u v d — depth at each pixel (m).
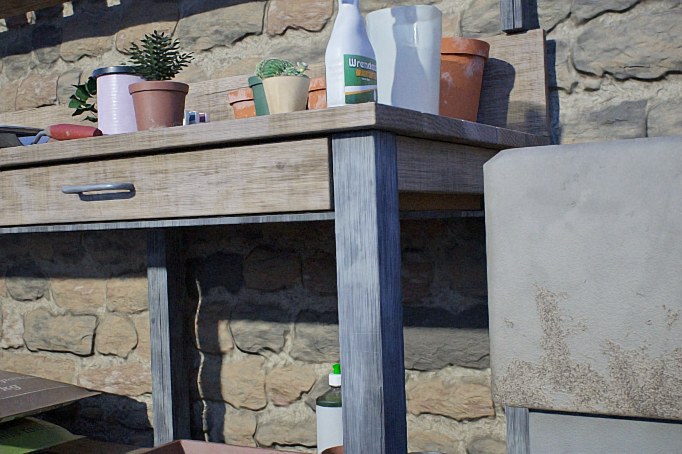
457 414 1.671
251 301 1.939
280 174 1.115
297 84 1.144
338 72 1.108
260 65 1.172
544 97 1.521
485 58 1.493
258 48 1.919
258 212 1.137
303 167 1.096
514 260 1.001
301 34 1.852
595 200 0.950
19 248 2.347
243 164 1.147
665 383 0.914
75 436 2.003
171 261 1.965
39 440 1.928
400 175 1.129
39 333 2.302
